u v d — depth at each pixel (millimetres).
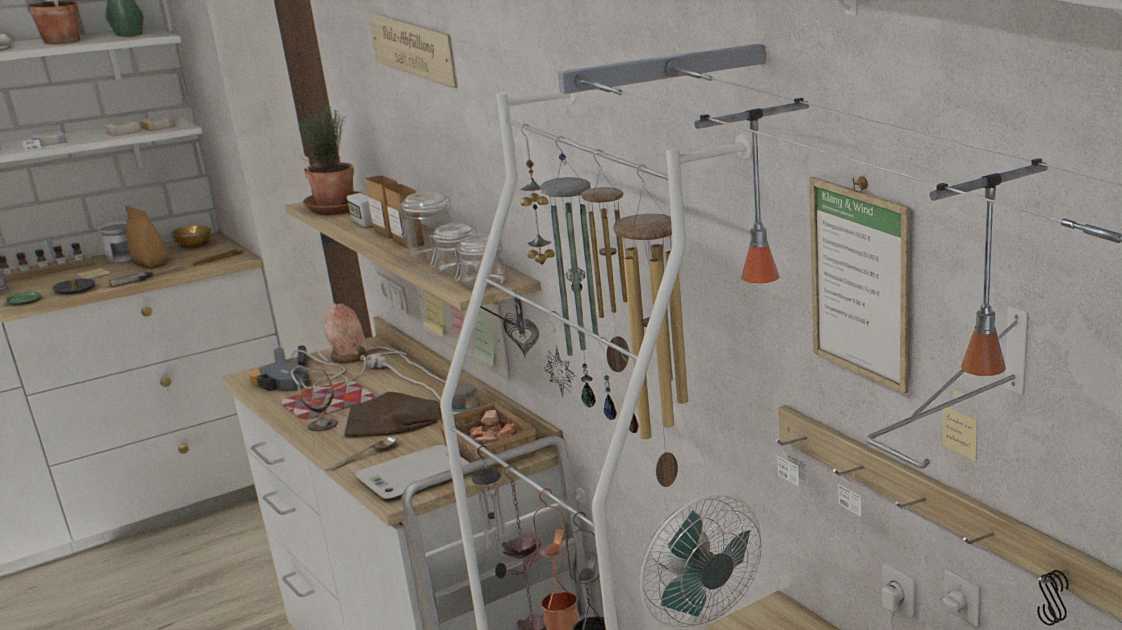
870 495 2314
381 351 3682
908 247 2027
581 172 2694
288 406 3338
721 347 2515
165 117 4286
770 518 2577
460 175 3104
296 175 4363
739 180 2308
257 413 3348
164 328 4238
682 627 2199
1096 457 1890
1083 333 1834
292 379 3419
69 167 4230
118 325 4137
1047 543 1991
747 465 2578
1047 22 1713
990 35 1790
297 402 3360
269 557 4336
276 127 4269
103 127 4263
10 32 4002
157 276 4195
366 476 2983
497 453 2952
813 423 2346
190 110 4429
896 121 1975
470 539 2789
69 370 4078
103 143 4102
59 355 4045
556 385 3078
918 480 2171
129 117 4307
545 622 2538
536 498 3141
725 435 2603
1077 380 1870
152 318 4202
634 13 2384
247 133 4211
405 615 3042
